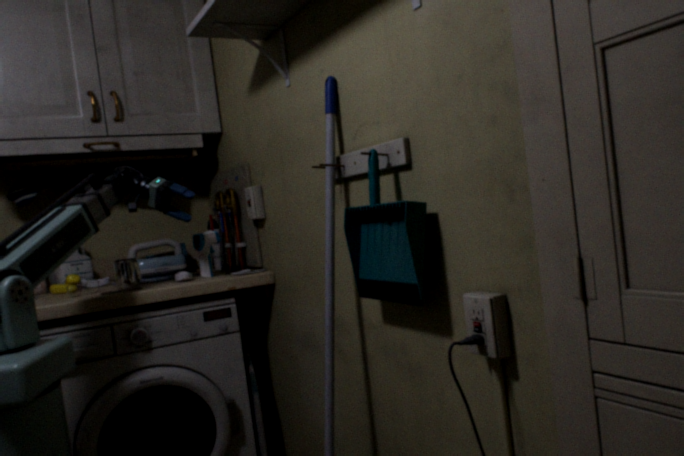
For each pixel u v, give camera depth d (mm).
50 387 1209
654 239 752
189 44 2168
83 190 2175
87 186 2149
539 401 983
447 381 1199
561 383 909
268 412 2200
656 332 759
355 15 1316
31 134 1913
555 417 956
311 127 1578
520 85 901
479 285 1075
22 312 1226
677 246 727
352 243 1340
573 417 897
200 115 2179
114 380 1740
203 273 1976
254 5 1468
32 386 1123
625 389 809
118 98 2043
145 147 2079
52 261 1382
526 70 887
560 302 890
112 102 2034
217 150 2313
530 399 1000
